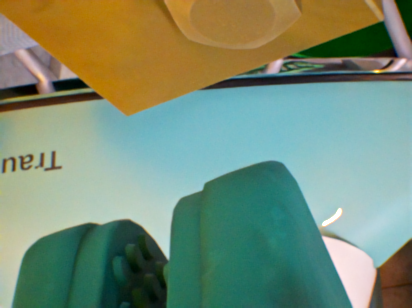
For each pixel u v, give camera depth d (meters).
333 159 0.306
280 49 0.193
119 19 0.187
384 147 0.306
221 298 0.075
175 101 0.323
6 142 0.331
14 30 0.288
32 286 0.086
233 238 0.080
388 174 0.303
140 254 0.093
